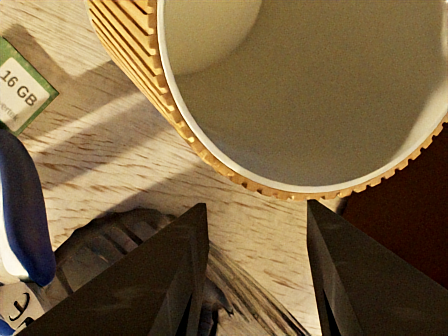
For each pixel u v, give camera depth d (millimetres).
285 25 327
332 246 141
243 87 317
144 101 336
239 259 371
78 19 317
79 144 329
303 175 250
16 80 310
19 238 231
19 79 311
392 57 279
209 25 335
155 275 133
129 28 238
